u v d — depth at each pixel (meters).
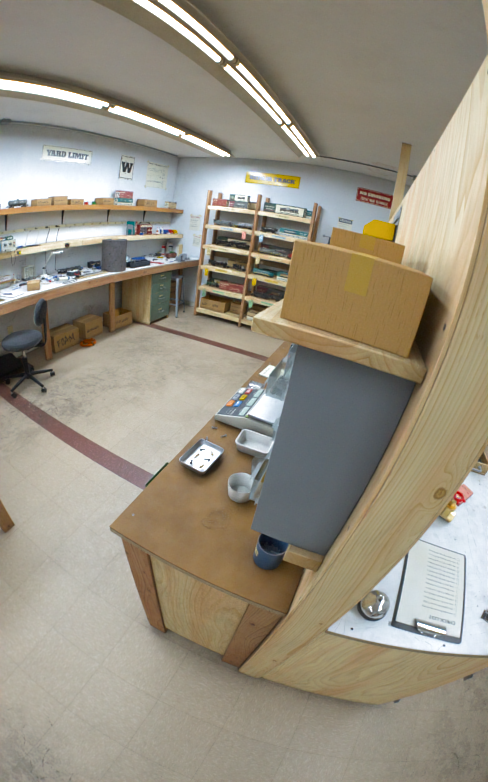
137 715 0.726
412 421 0.298
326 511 0.450
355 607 0.597
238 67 1.168
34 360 3.110
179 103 1.969
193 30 0.812
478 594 0.590
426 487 0.318
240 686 0.941
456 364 0.255
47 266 3.127
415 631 0.520
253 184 4.296
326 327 0.330
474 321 0.233
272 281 4.440
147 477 2.018
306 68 1.182
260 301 4.642
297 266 0.317
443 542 0.774
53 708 0.620
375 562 0.398
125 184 3.727
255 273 4.593
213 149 3.496
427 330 0.332
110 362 3.340
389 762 0.514
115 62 1.120
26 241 2.702
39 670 0.761
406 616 0.561
